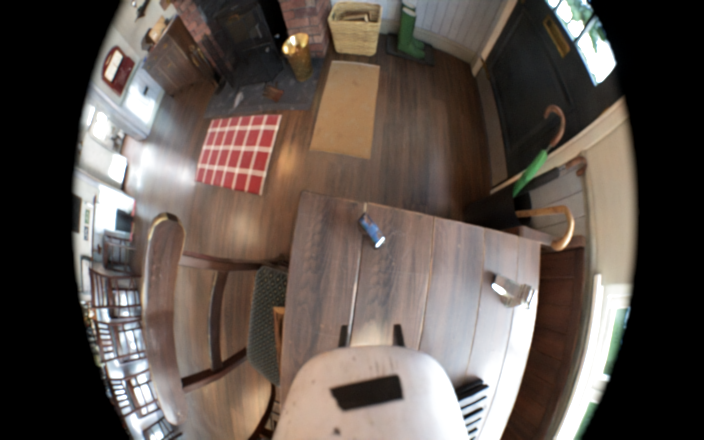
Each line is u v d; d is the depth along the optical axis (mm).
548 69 366
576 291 222
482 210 836
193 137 1262
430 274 292
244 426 803
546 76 398
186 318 961
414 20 969
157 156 1299
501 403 220
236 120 1235
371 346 58
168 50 733
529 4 317
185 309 975
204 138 1242
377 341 276
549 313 365
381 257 300
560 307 303
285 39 1379
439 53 1306
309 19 958
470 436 185
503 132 902
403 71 1257
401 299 287
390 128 1165
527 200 599
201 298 998
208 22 766
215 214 1108
